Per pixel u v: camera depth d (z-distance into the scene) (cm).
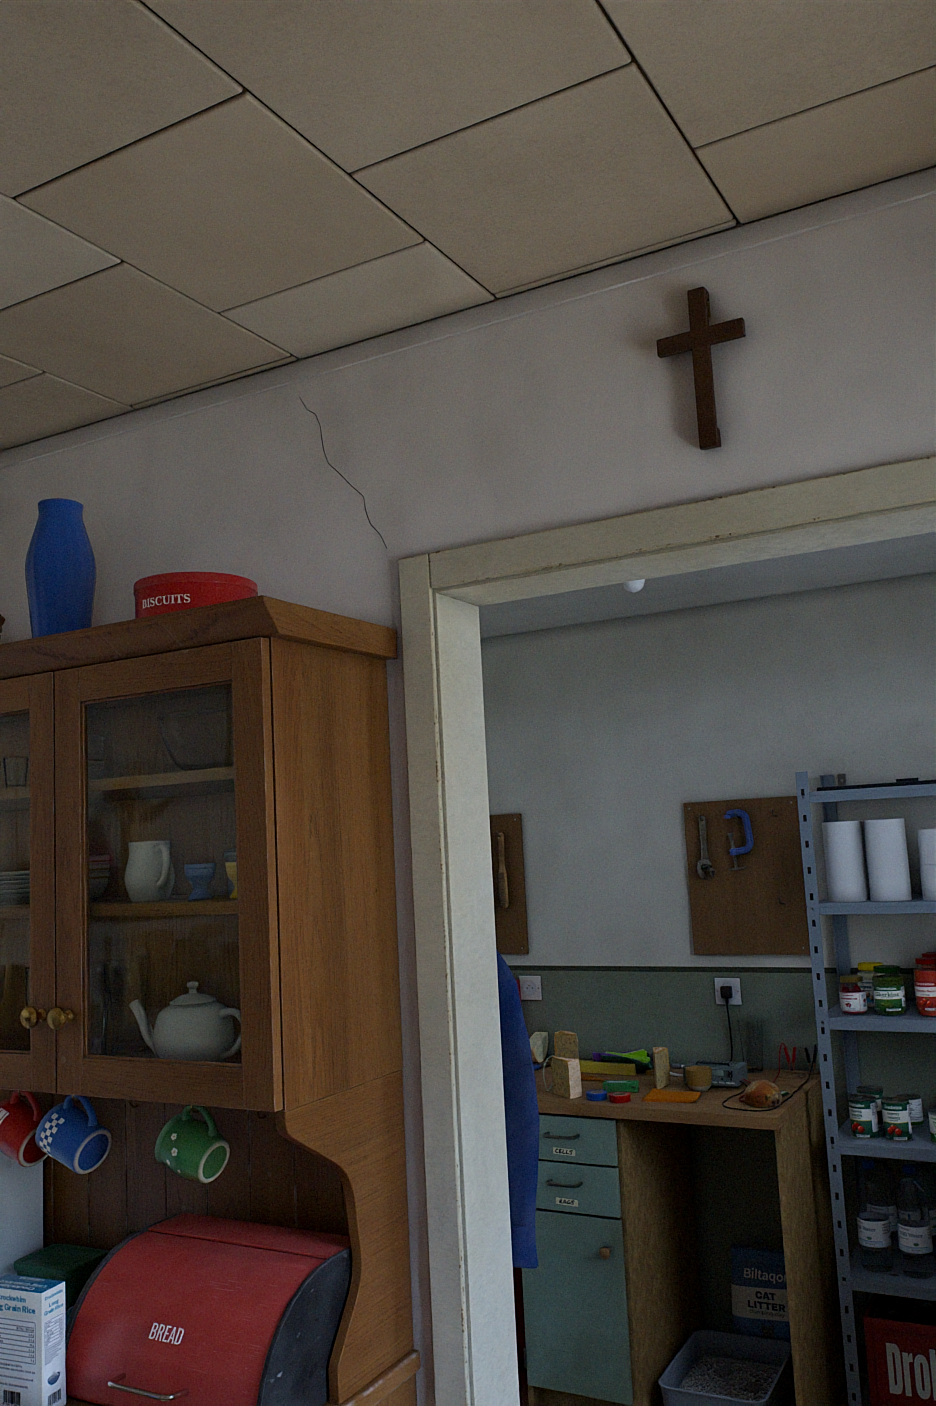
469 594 190.3
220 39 123.8
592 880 401.7
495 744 424.8
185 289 177.7
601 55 129.4
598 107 138.5
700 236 169.9
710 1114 313.0
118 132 138.6
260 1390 151.2
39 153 141.9
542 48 127.7
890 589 361.1
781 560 328.9
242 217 158.5
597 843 401.9
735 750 380.9
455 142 144.0
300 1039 161.4
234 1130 196.0
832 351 159.5
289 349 200.9
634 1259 327.1
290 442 205.3
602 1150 327.9
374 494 195.4
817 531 161.0
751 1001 371.5
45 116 135.0
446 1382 173.9
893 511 153.6
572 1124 332.9
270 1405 151.8
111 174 147.0
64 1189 214.0
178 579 180.2
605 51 128.7
